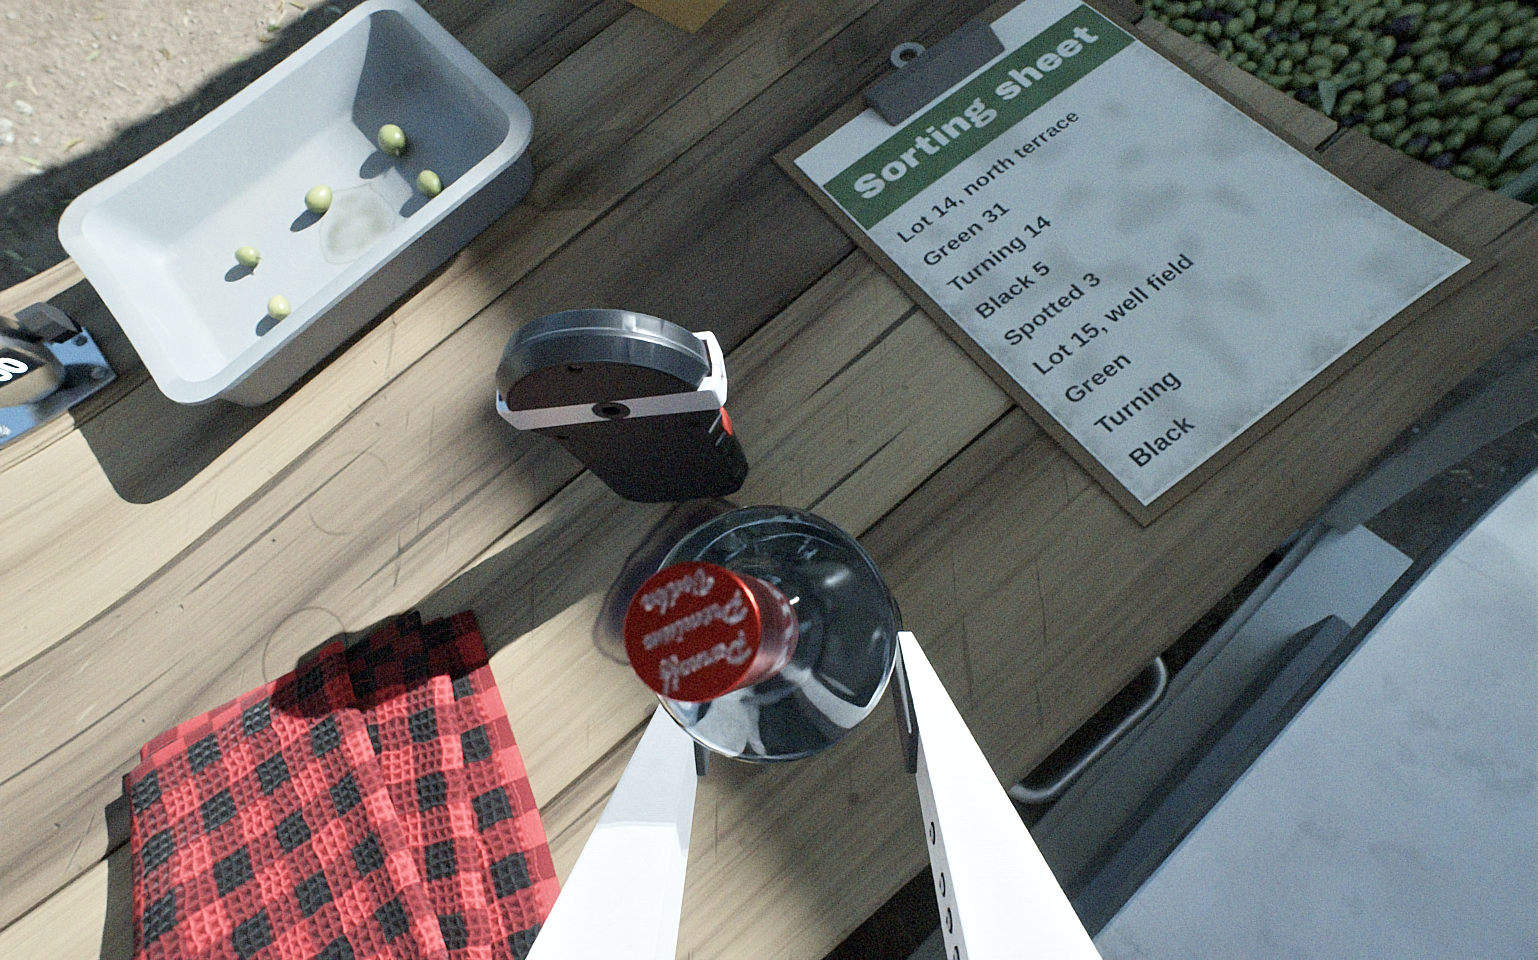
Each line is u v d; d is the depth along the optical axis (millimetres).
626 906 122
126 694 492
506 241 557
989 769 146
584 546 471
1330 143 472
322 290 505
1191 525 414
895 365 474
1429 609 385
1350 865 357
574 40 611
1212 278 451
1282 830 366
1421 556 431
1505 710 368
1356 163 464
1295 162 466
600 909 121
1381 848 358
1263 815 369
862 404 469
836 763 406
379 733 438
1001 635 413
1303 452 416
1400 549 1191
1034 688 402
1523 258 430
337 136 618
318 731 439
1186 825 397
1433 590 388
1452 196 448
